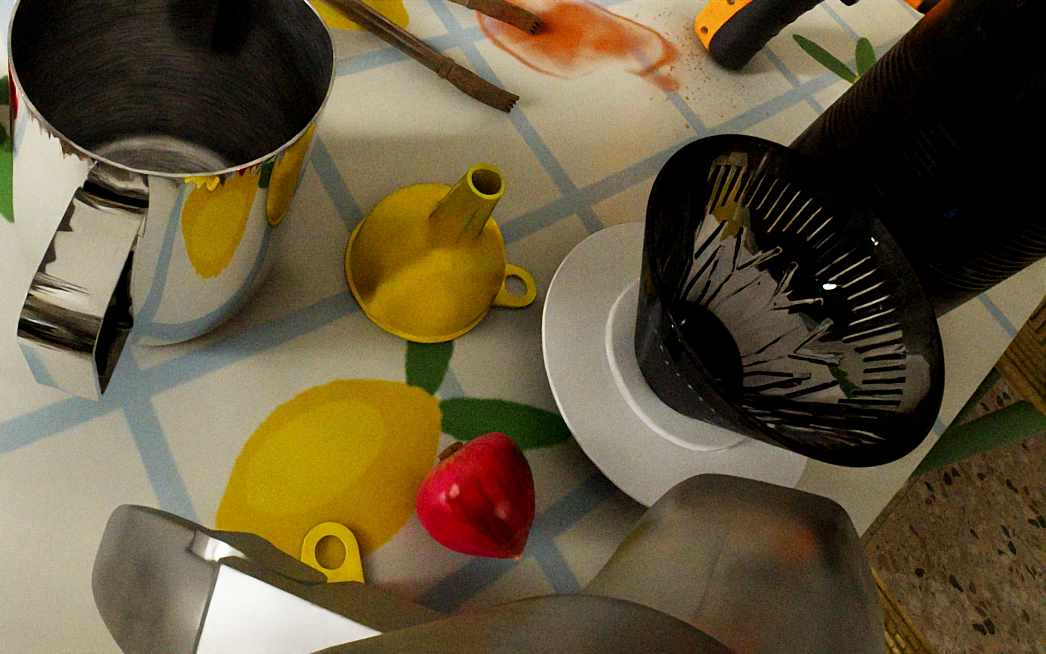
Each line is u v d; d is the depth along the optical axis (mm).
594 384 263
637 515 255
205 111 292
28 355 163
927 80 266
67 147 170
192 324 232
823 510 115
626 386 262
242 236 206
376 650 52
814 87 465
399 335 276
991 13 246
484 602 222
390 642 54
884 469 295
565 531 244
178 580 122
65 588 192
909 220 272
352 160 324
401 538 229
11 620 183
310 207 303
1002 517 1123
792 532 103
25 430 216
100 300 156
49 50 228
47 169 181
